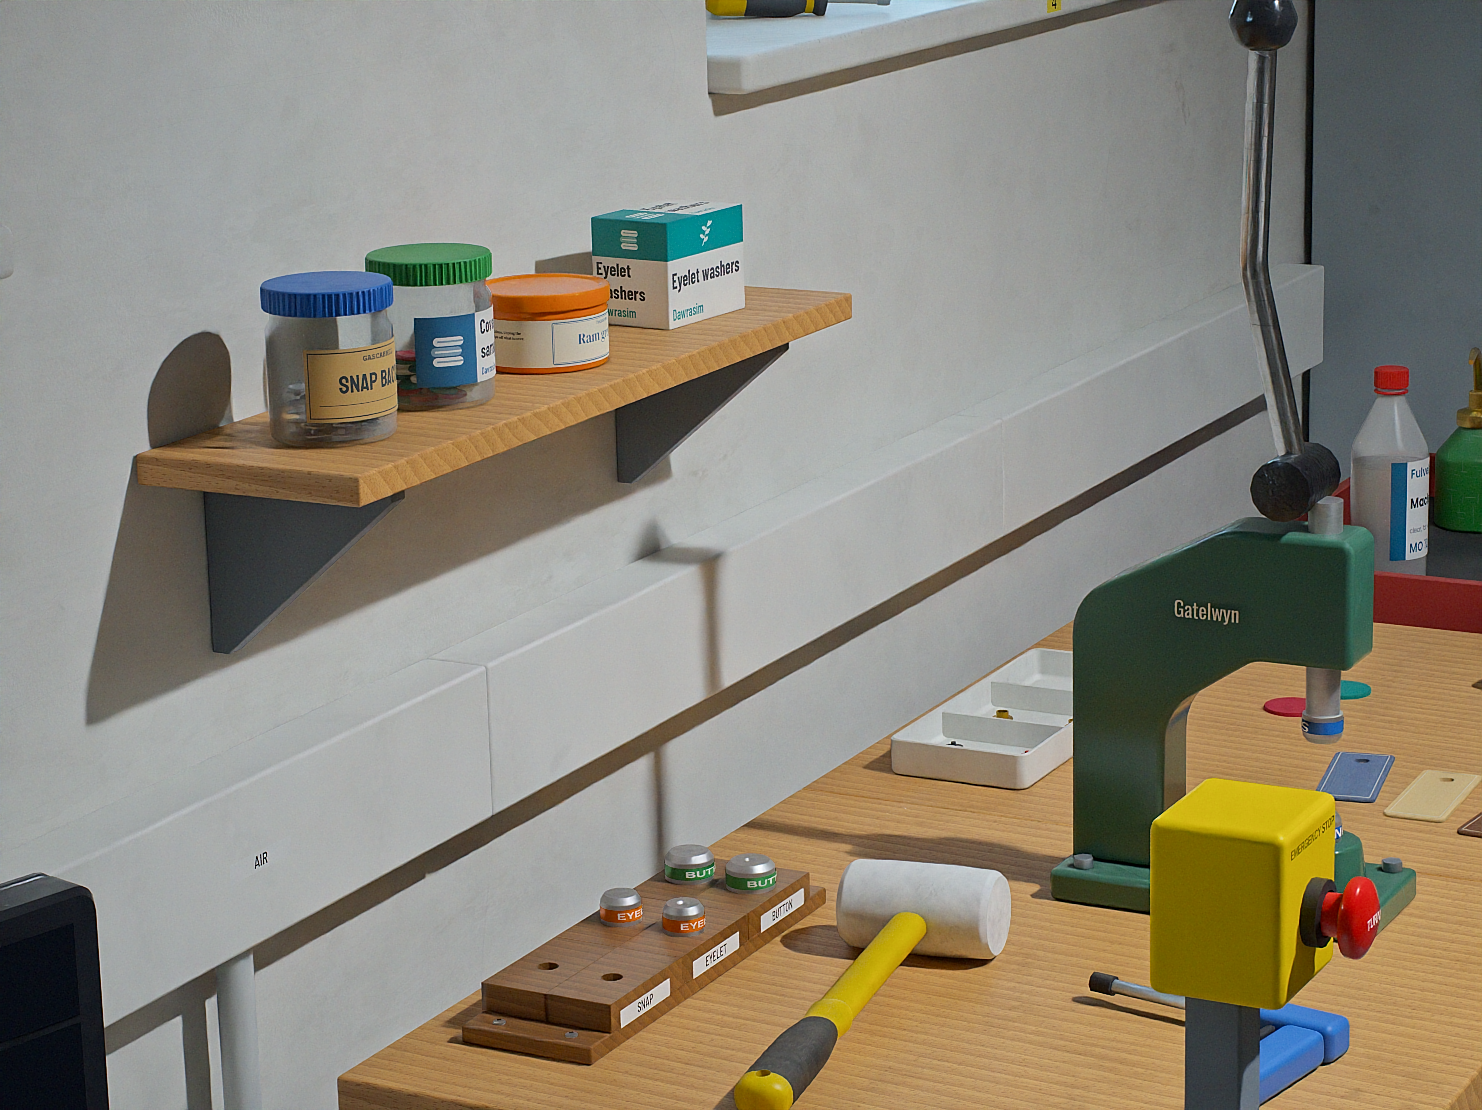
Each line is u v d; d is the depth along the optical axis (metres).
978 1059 2.107
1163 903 1.747
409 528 2.253
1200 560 2.294
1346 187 3.661
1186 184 3.397
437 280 2.064
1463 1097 2.051
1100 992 2.185
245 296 2.076
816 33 2.664
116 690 2.002
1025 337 3.090
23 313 1.901
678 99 2.509
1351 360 3.701
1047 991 2.211
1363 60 3.623
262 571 2.047
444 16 2.235
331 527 2.018
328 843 2.118
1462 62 3.576
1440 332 3.649
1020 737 2.688
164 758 2.047
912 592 2.931
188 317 2.029
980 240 2.987
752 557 2.568
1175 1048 2.116
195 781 2.038
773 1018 2.179
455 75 2.252
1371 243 3.662
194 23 2.009
